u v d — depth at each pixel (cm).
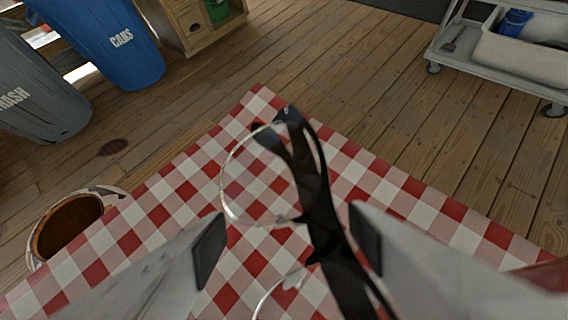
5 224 120.3
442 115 127.1
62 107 138.6
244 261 28.0
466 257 5.2
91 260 29.3
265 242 29.0
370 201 29.7
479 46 118.6
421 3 190.3
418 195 28.7
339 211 29.9
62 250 29.8
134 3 170.8
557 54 100.2
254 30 197.6
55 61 161.4
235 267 27.8
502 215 96.0
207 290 26.8
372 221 7.7
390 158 116.2
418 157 114.8
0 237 116.5
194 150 36.6
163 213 32.1
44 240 57.6
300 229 29.3
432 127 123.5
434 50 134.6
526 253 24.0
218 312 25.5
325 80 153.1
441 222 26.9
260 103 39.7
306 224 8.4
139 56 153.3
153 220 31.6
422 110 130.5
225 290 26.6
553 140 111.6
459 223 26.4
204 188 33.8
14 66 114.6
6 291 59.3
